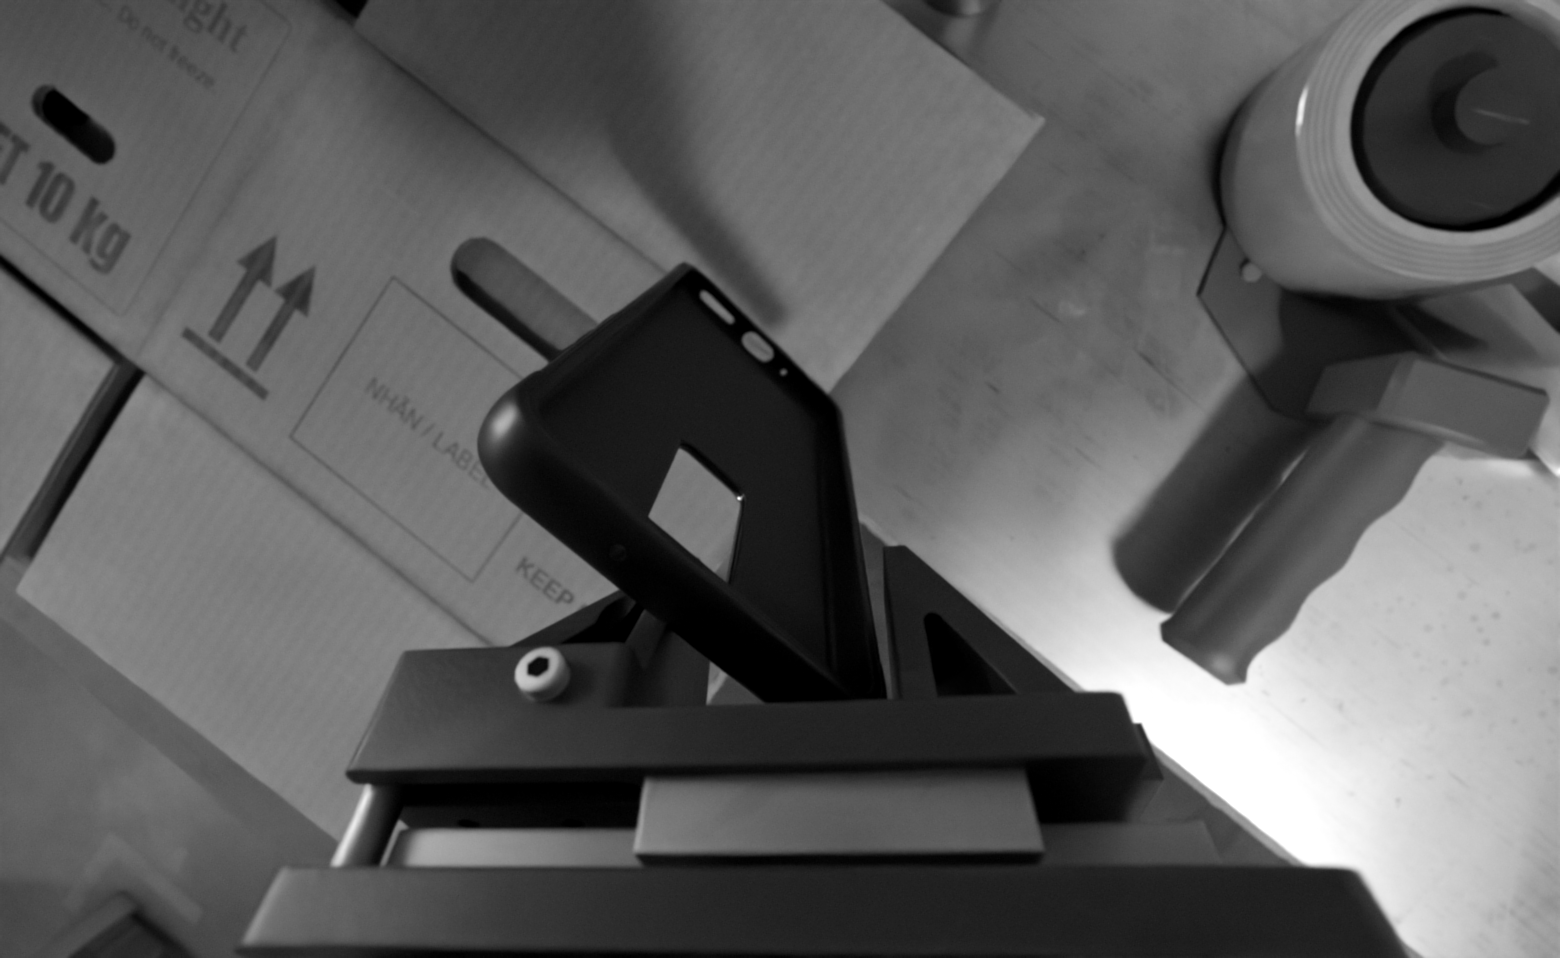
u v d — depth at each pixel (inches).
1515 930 11.62
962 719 2.83
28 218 12.81
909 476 12.17
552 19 11.42
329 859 14.44
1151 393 11.54
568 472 3.70
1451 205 9.02
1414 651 11.40
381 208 12.05
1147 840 2.69
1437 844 11.65
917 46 10.98
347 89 11.86
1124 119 11.19
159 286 12.61
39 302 12.99
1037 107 11.33
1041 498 11.93
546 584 12.62
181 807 54.73
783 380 10.09
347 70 11.81
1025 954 2.22
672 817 2.79
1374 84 9.01
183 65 12.13
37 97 12.66
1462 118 8.64
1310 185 9.15
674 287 9.45
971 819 2.63
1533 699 11.25
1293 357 11.12
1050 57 11.24
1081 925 2.25
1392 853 11.75
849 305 11.57
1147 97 11.11
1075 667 12.12
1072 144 11.32
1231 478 11.50
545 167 11.73
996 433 11.92
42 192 12.72
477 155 11.79
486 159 11.79
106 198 12.56
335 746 13.51
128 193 12.50
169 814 54.94
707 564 12.32
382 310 12.27
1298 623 11.59
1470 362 10.44
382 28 11.68
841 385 12.17
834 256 11.49
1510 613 11.17
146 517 13.22
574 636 4.04
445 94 11.74
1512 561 11.10
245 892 54.73
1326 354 11.05
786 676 4.14
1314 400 10.94
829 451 9.10
